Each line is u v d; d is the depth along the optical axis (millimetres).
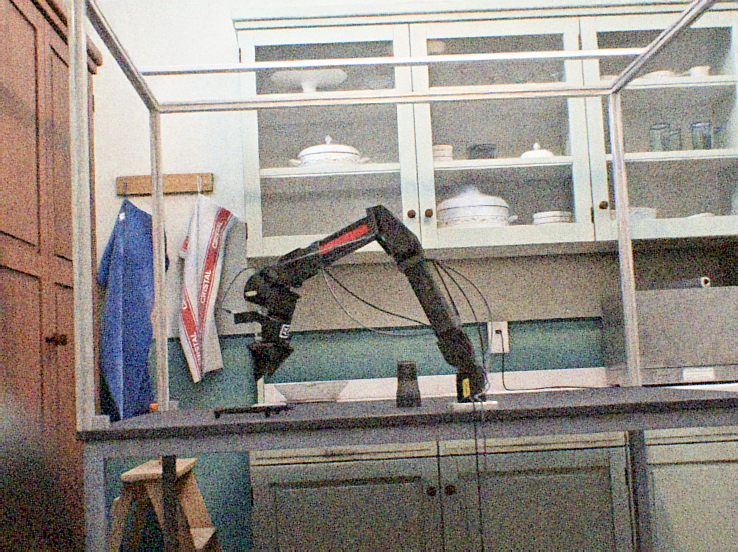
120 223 3437
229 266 3507
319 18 3245
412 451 2953
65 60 2643
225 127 3555
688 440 2975
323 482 2946
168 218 3519
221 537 3415
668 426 1908
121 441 1867
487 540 2935
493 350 3463
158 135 2857
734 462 2979
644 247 3447
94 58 2895
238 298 3497
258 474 2936
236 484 3434
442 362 3491
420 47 3249
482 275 3524
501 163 3218
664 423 1908
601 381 3467
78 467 2592
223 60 3579
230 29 3591
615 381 3277
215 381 3466
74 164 1905
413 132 3221
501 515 2943
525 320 3512
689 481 2966
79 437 1855
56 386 2412
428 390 3450
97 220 3512
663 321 3076
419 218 3217
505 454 2959
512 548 2935
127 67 2449
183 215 3521
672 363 3064
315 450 2944
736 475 2971
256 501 2928
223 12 3597
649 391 2421
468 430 1893
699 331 3075
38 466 164
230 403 3460
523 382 3461
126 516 2936
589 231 3203
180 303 3490
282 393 3265
